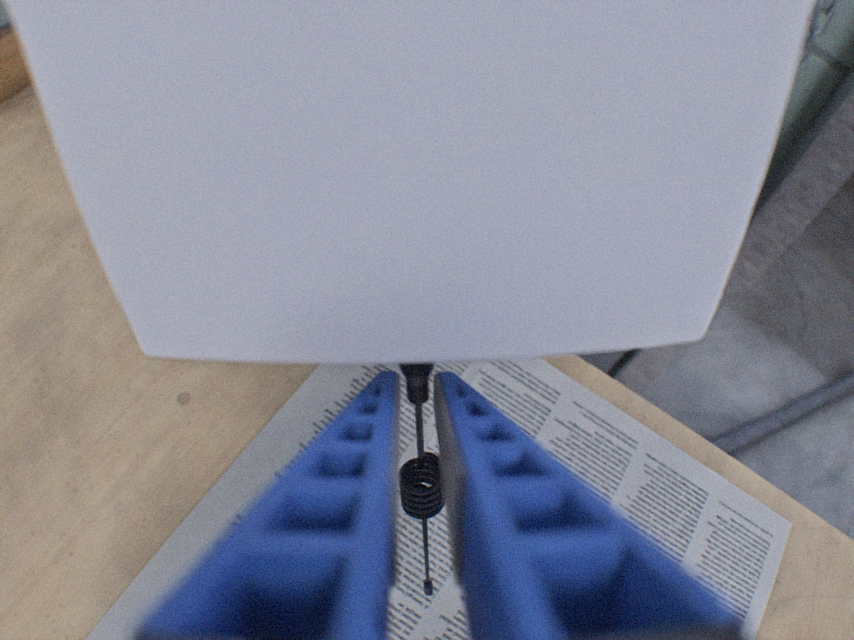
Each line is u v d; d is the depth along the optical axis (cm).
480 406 10.9
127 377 27.4
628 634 5.1
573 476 7.2
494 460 8.4
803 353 150.4
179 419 26.9
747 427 127.8
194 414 27.1
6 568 21.2
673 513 28.3
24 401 25.6
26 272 29.4
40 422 25.2
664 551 5.0
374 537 5.5
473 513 6.7
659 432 30.8
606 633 5.5
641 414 31.2
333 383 29.2
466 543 7.4
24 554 21.7
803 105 64.0
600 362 89.8
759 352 147.4
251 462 26.4
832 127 56.1
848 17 52.8
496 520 5.9
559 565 5.3
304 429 27.7
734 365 143.4
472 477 7.2
